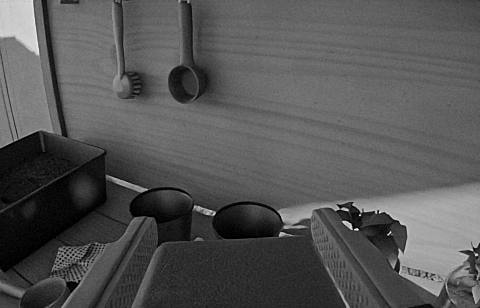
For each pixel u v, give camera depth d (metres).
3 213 0.598
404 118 0.579
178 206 0.755
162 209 0.759
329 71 0.609
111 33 0.800
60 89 0.971
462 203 0.582
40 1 0.858
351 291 0.123
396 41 0.538
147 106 0.833
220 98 0.732
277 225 0.669
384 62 0.560
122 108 0.875
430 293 0.614
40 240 0.709
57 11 0.861
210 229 0.802
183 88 0.741
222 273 0.058
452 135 0.550
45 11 0.876
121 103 0.870
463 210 0.585
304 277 0.055
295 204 0.747
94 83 0.891
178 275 0.057
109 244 0.145
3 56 1.976
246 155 0.757
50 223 0.725
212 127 0.769
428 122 0.562
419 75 0.542
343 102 0.619
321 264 0.060
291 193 0.741
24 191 0.776
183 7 0.639
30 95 2.229
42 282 0.571
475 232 0.588
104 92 0.885
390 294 0.101
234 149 0.765
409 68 0.545
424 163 0.591
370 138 0.621
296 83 0.645
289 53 0.629
